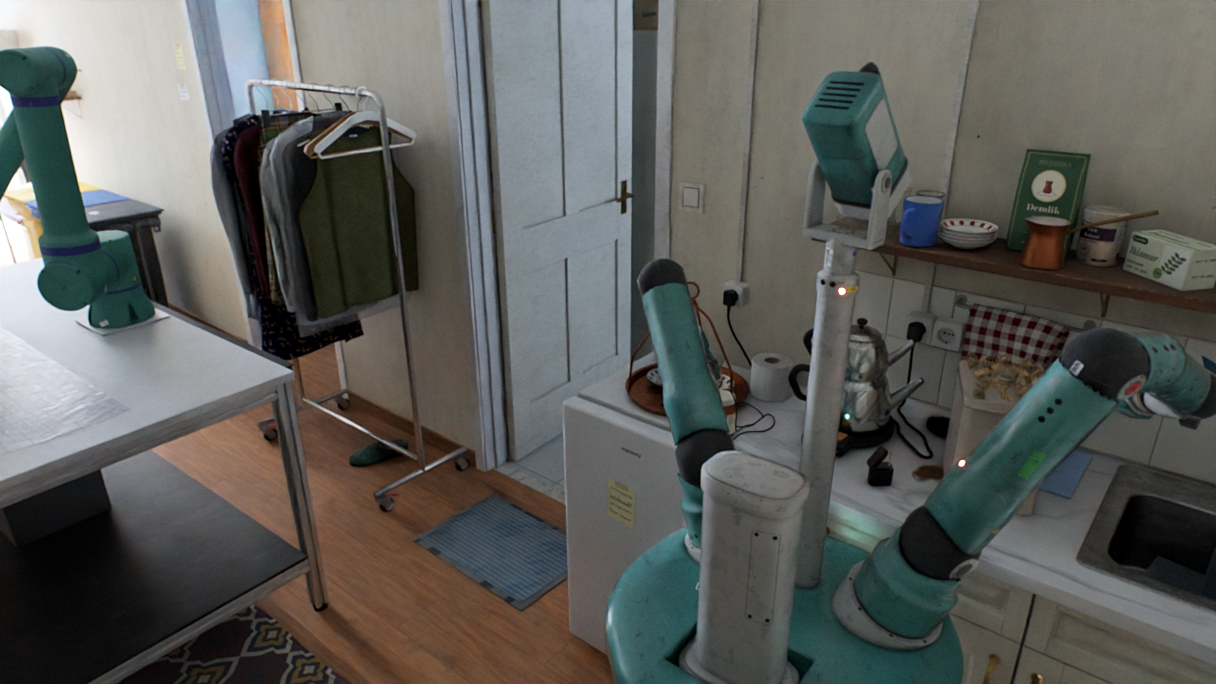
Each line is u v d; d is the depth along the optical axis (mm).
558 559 2878
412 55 2920
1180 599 1364
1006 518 1069
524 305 3296
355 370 3906
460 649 2489
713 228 2307
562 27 3093
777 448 1843
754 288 2279
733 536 1056
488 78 2885
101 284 2459
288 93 8061
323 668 2412
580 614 2422
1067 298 1763
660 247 2437
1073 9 1594
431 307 3331
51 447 1938
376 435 3421
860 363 1789
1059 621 1464
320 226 2842
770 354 2197
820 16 1922
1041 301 1799
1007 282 1834
